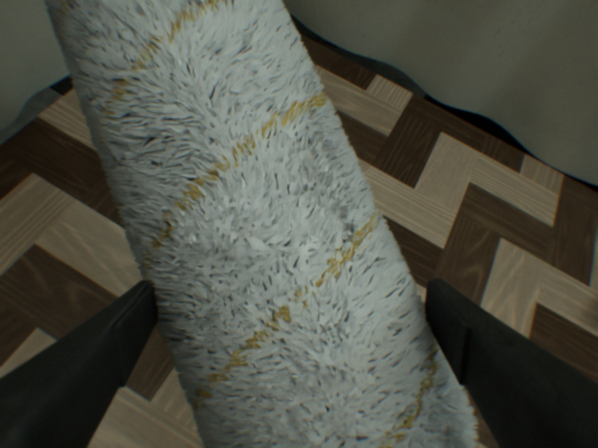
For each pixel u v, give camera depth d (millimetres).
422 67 666
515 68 605
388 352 118
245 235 118
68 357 90
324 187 127
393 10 626
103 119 136
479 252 546
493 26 564
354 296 120
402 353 120
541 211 602
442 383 125
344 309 115
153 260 132
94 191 486
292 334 115
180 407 394
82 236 457
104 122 135
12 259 431
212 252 121
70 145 510
